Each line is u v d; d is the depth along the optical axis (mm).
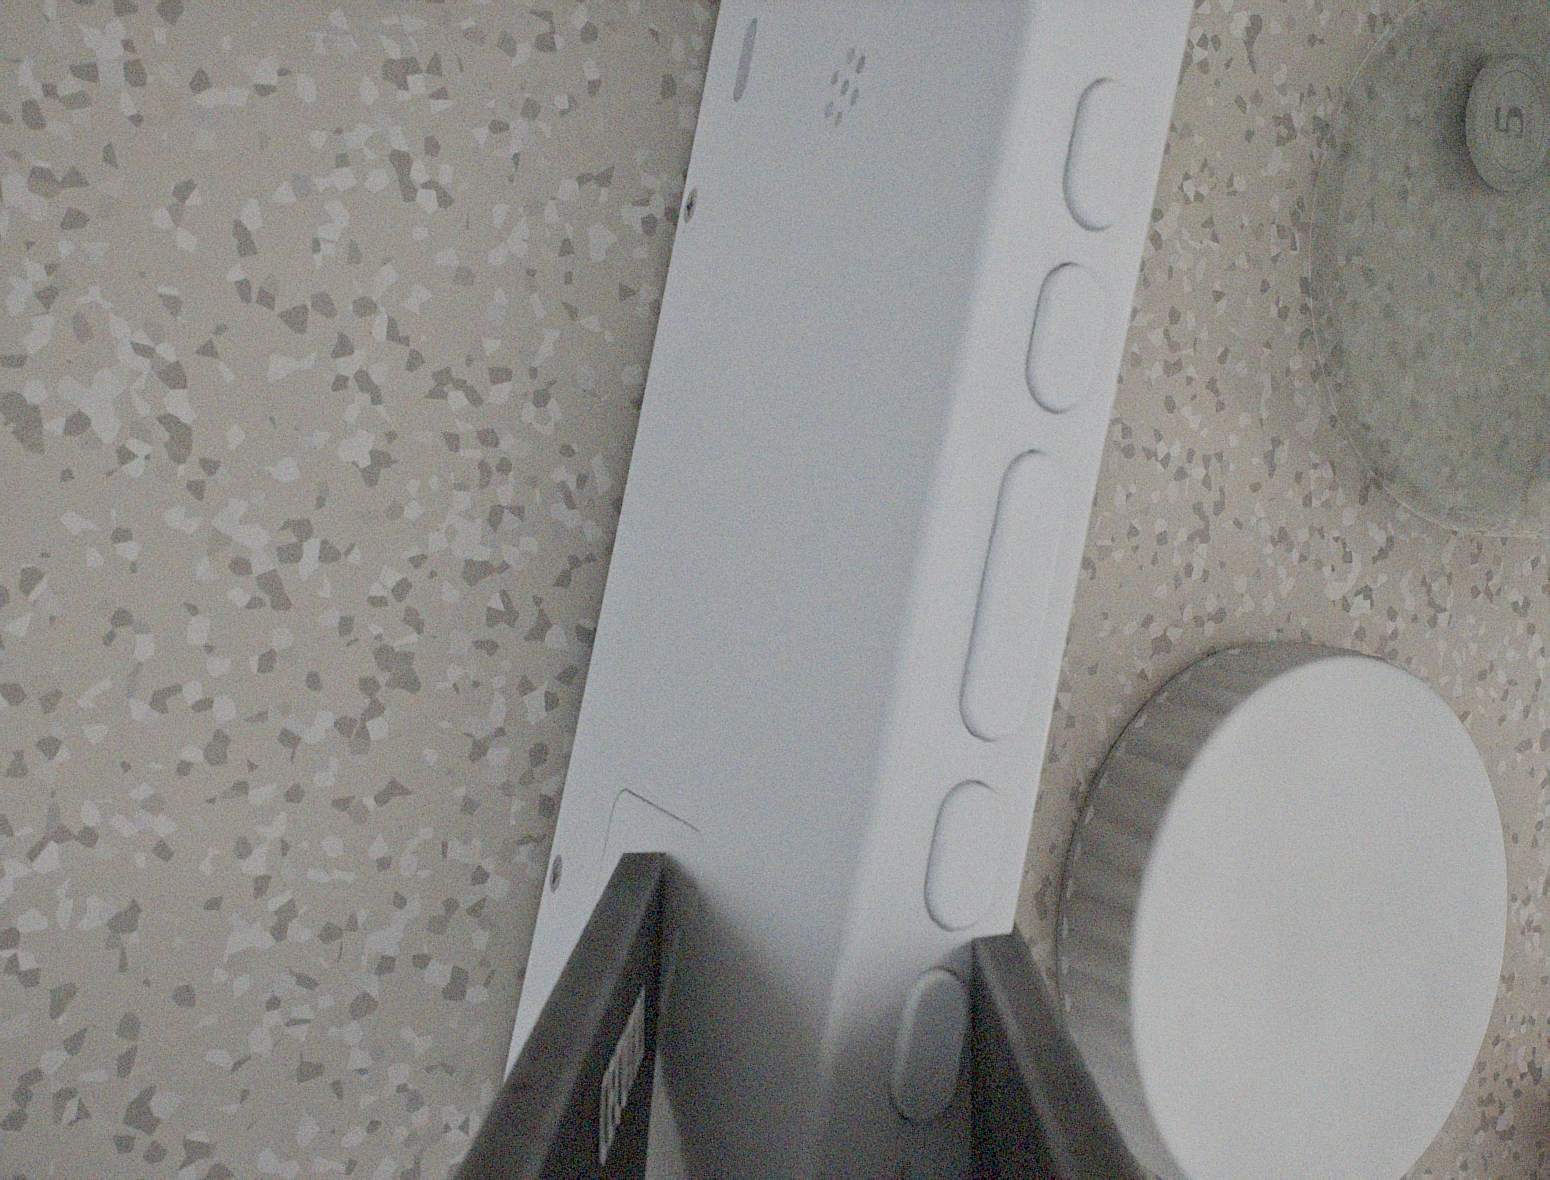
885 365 121
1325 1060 220
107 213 147
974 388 112
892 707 111
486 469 168
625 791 155
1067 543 117
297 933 161
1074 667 213
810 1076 111
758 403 143
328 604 160
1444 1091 233
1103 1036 207
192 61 150
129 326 149
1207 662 223
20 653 146
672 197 177
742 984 123
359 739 163
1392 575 244
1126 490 215
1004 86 113
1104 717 216
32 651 147
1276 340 228
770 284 146
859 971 110
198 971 156
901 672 111
